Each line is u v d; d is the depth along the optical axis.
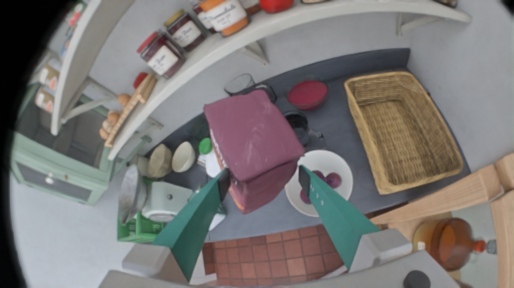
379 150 0.452
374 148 0.339
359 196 0.446
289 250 1.271
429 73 0.380
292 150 0.120
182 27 0.222
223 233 0.553
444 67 0.291
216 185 0.100
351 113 0.506
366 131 0.355
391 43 0.408
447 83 0.315
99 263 0.454
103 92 0.295
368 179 0.449
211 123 0.109
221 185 0.105
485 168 0.108
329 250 1.177
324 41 0.427
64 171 0.197
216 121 0.109
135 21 0.170
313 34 0.398
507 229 0.067
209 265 1.382
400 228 0.545
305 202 0.438
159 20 0.215
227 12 0.176
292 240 1.285
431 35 0.258
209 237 0.572
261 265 1.306
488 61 0.116
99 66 0.210
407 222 0.541
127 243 0.698
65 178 0.210
